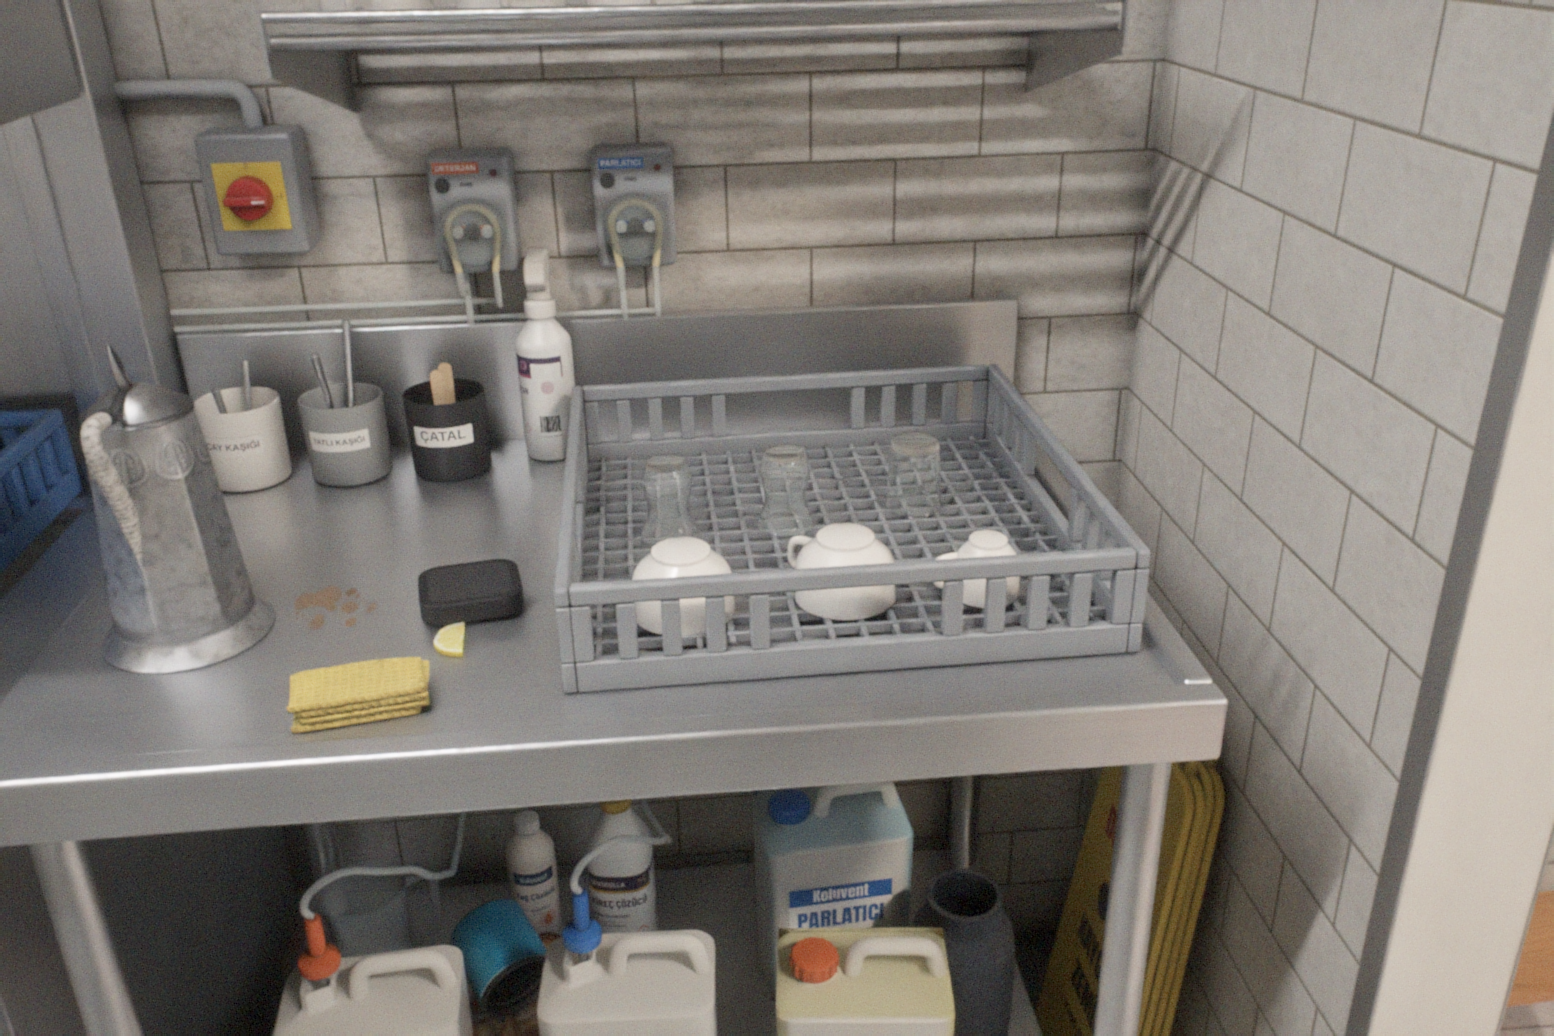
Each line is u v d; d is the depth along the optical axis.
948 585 1.095
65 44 1.320
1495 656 1.022
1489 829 1.095
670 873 1.911
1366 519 1.133
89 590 1.295
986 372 1.542
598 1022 1.360
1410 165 1.041
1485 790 1.077
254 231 1.447
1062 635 1.128
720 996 1.697
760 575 1.075
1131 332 1.662
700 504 1.423
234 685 1.125
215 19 1.418
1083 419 1.707
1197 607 1.509
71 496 1.478
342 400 1.546
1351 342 1.142
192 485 1.124
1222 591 1.437
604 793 1.036
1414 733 1.076
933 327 1.612
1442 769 1.064
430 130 1.485
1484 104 0.947
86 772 0.993
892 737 1.038
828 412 1.647
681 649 1.094
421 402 1.542
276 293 1.546
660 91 1.489
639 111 1.496
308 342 1.551
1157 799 1.127
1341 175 1.145
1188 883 1.473
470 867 1.921
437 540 1.372
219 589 1.159
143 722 1.077
